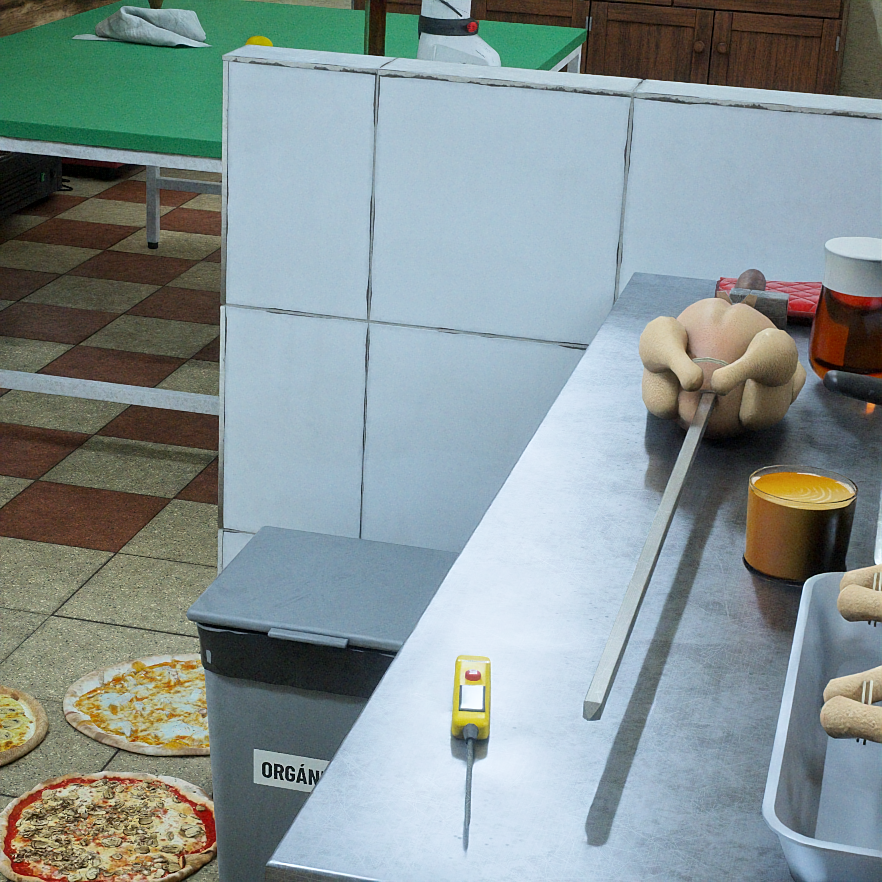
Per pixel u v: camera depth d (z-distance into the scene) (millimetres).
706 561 1671
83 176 6862
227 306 2743
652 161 2538
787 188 2508
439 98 2578
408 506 2773
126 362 4957
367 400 2737
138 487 4172
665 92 2518
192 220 6352
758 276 2259
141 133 3898
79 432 4470
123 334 5176
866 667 1492
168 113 4101
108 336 5153
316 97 2617
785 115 2480
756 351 1878
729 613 1575
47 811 2927
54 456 4318
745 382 1916
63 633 3505
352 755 1332
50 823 2897
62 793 2979
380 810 1267
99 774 3026
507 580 1615
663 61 6354
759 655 1506
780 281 2431
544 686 1440
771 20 6228
